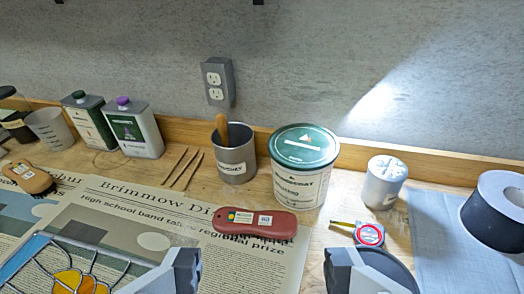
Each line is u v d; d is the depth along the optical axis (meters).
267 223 0.530
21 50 0.790
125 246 0.555
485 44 0.464
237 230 0.525
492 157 0.581
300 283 0.483
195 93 0.716
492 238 0.499
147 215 0.614
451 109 0.556
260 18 0.543
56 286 0.492
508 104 0.518
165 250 0.545
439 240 0.531
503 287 0.457
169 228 0.585
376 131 0.641
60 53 0.755
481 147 0.592
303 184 0.541
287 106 0.664
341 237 0.551
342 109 0.628
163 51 0.658
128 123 0.687
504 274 0.473
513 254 0.501
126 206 0.637
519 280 0.464
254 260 0.520
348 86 0.587
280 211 0.552
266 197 0.641
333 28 0.518
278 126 0.713
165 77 0.709
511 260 0.492
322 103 0.632
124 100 0.669
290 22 0.533
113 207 0.636
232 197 0.646
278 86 0.635
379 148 0.629
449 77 0.516
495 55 0.471
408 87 0.551
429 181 0.652
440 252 0.512
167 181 0.696
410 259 0.507
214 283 0.490
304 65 0.583
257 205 0.624
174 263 0.119
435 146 0.623
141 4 0.593
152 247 0.551
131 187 0.683
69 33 0.700
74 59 0.755
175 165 0.732
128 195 0.663
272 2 0.517
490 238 0.502
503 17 0.433
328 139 0.566
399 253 0.517
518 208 0.470
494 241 0.499
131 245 0.557
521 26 0.434
